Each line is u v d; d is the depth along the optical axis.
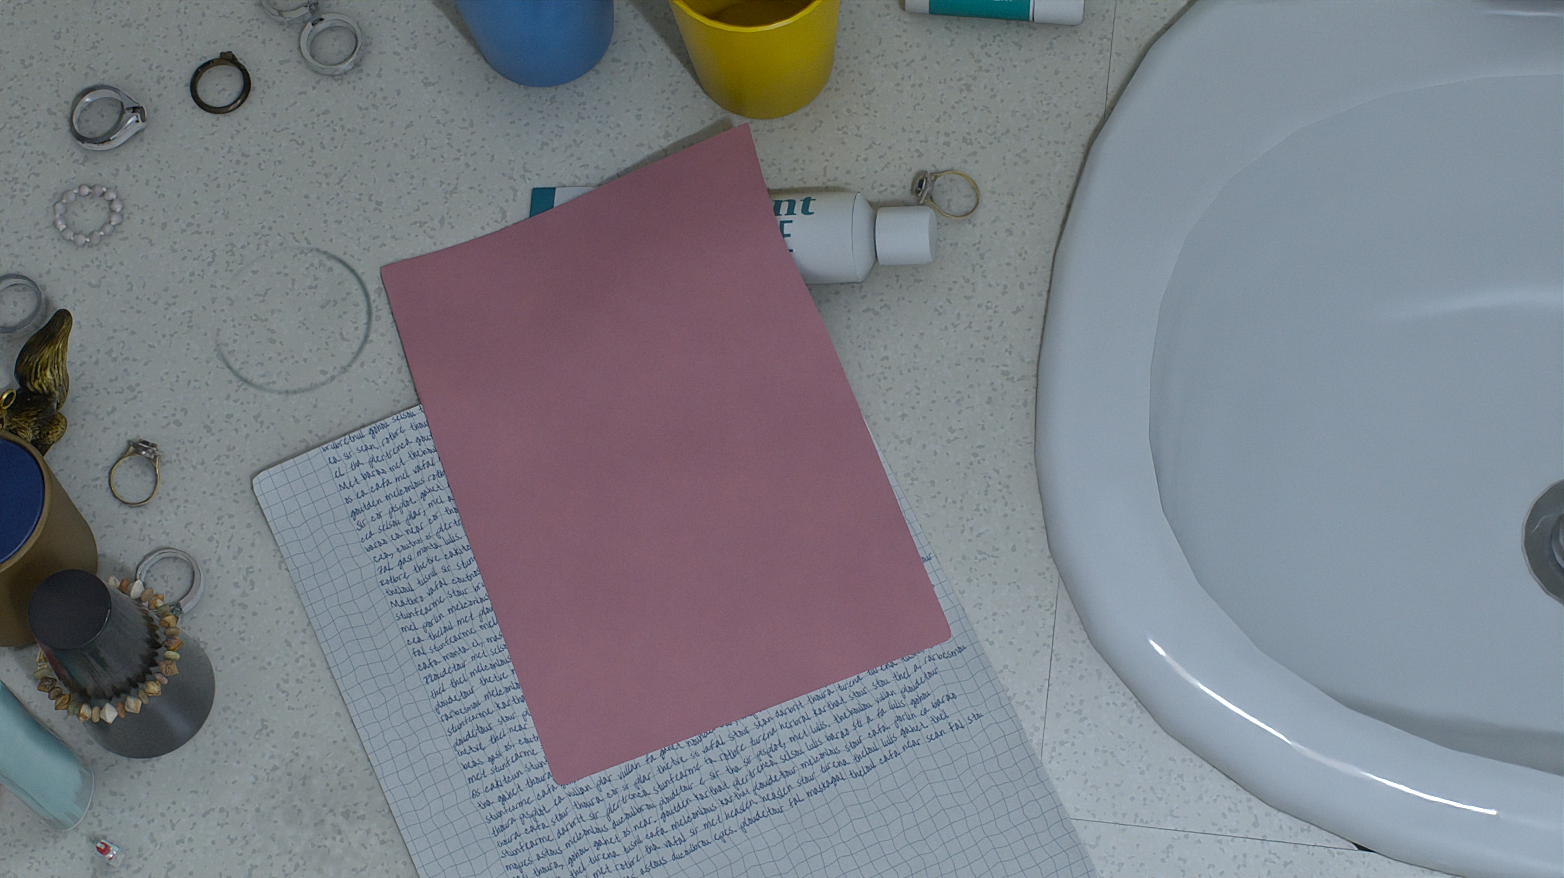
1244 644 1.035
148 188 1.130
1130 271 1.084
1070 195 1.109
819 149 1.121
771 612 1.056
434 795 1.040
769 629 1.054
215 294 1.113
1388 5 1.117
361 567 1.071
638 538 1.069
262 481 1.077
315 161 1.131
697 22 1.050
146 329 1.110
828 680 1.047
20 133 1.142
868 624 1.053
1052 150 1.116
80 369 1.105
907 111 1.125
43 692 1.062
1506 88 1.115
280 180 1.129
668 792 1.037
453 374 1.093
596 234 1.103
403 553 1.073
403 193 1.124
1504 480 1.198
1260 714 1.024
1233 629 1.037
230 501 1.084
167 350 1.106
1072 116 1.121
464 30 1.147
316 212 1.123
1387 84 1.107
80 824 1.044
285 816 1.041
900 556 1.062
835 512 1.069
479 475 1.080
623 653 1.055
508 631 1.059
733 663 1.051
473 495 1.078
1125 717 1.038
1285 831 1.021
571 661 1.055
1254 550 1.185
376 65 1.144
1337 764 1.016
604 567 1.066
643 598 1.061
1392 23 1.114
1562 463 1.200
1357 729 1.021
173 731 1.040
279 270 1.115
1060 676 1.045
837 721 1.042
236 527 1.080
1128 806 1.027
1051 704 1.041
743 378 1.084
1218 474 1.190
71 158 1.137
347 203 1.124
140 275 1.118
